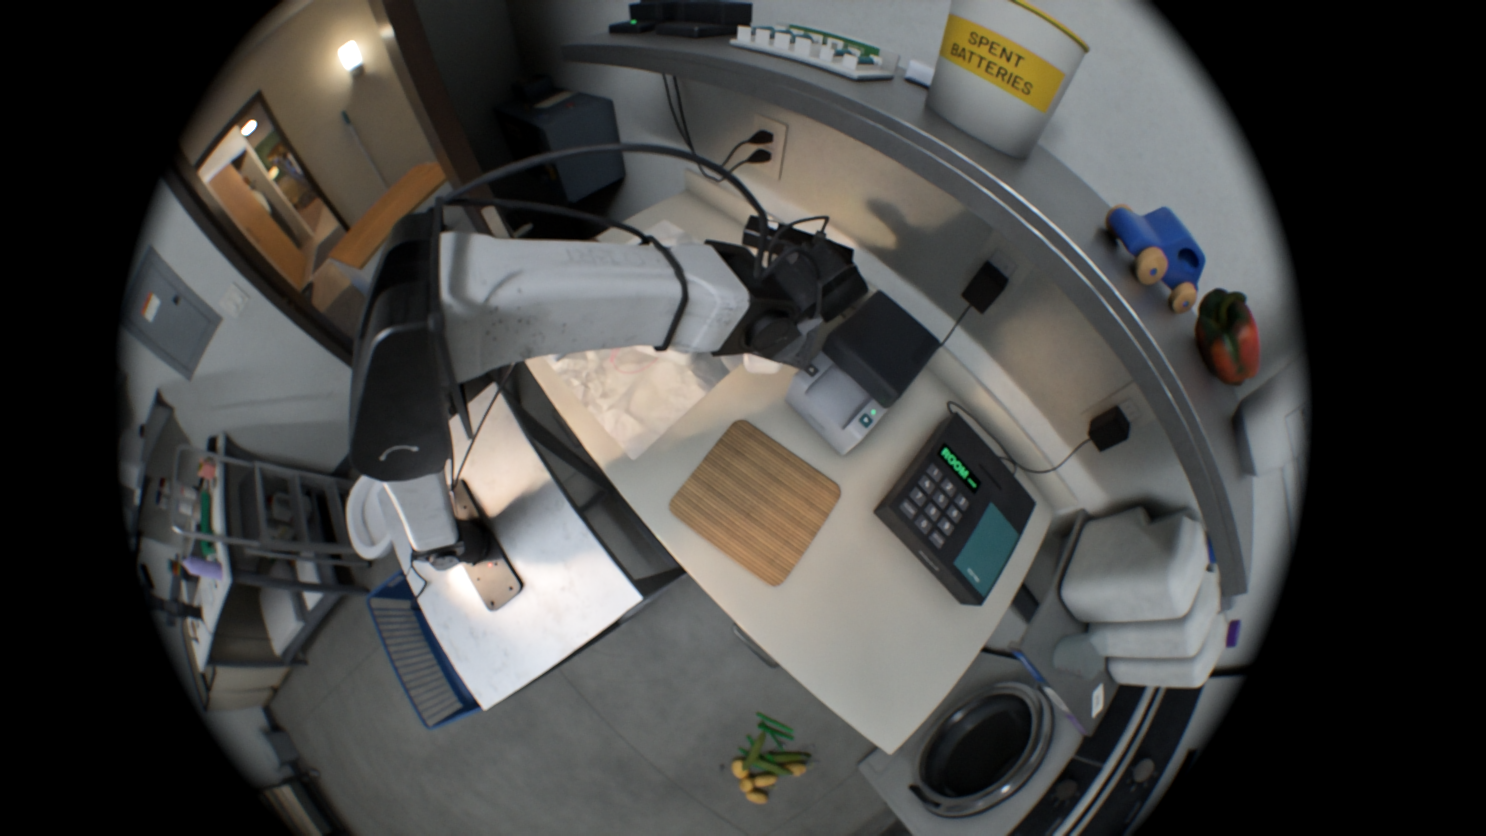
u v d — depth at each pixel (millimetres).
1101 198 176
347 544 1032
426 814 604
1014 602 680
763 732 1003
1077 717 234
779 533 465
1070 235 128
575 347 191
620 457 511
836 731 1003
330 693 818
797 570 447
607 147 122
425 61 240
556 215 1537
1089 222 143
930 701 352
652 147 125
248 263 451
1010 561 429
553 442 742
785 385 556
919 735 832
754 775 931
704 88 501
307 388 961
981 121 154
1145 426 245
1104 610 254
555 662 368
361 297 1974
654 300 192
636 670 1132
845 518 474
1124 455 293
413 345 104
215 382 465
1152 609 167
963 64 129
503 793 800
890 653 392
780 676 1122
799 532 465
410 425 134
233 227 341
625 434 524
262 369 695
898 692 365
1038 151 191
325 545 901
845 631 410
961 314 457
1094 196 172
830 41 215
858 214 492
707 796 885
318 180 1205
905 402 544
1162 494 235
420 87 270
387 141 1496
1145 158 103
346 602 1101
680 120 612
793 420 533
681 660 1154
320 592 827
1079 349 308
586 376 563
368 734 773
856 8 226
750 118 495
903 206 419
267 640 677
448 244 129
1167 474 221
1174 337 105
